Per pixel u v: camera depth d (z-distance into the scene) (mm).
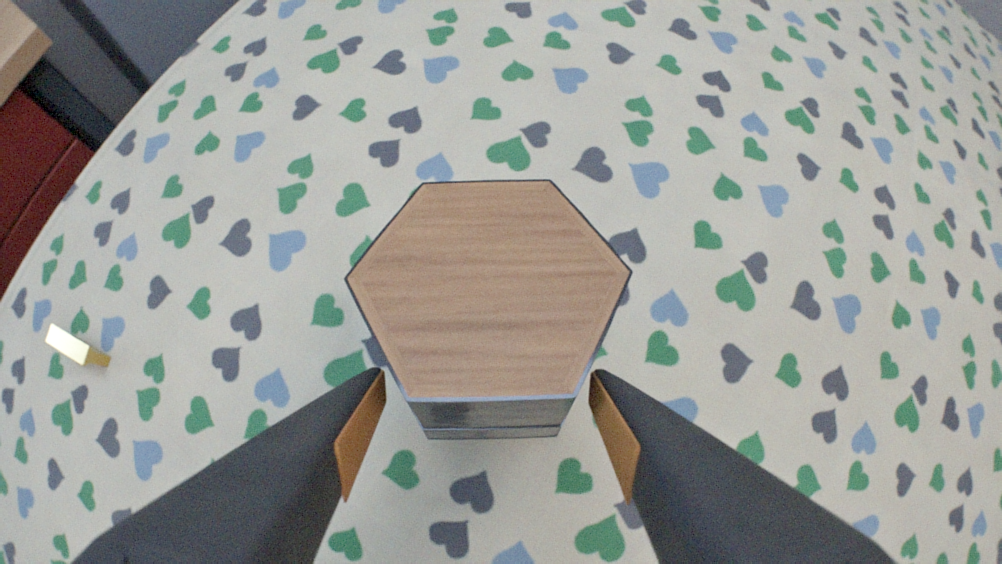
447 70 342
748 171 315
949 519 229
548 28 356
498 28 356
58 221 312
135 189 318
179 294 290
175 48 859
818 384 267
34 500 239
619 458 121
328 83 341
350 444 118
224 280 293
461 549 244
